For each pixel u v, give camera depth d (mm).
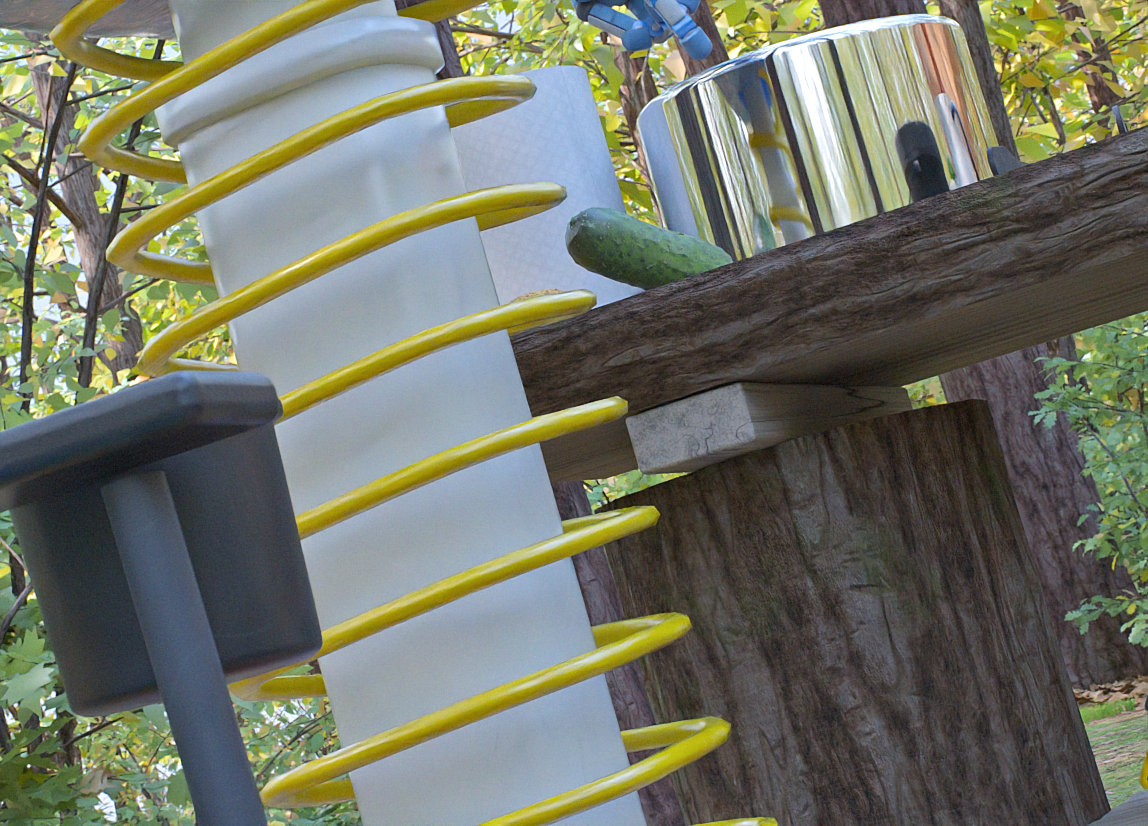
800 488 2197
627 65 35025
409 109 1761
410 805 1801
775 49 2287
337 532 1817
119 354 37204
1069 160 2010
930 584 2201
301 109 1817
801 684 2201
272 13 1841
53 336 23054
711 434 2138
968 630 2213
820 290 2076
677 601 2262
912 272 2056
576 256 2203
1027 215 2024
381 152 1806
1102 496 16105
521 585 1784
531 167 2391
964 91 2336
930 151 2290
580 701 1793
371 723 1813
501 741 1774
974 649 2211
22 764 8720
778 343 2103
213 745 847
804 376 2248
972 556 2231
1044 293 2130
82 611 910
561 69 2415
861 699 2184
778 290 2083
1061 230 2022
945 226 2040
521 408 1836
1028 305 2184
